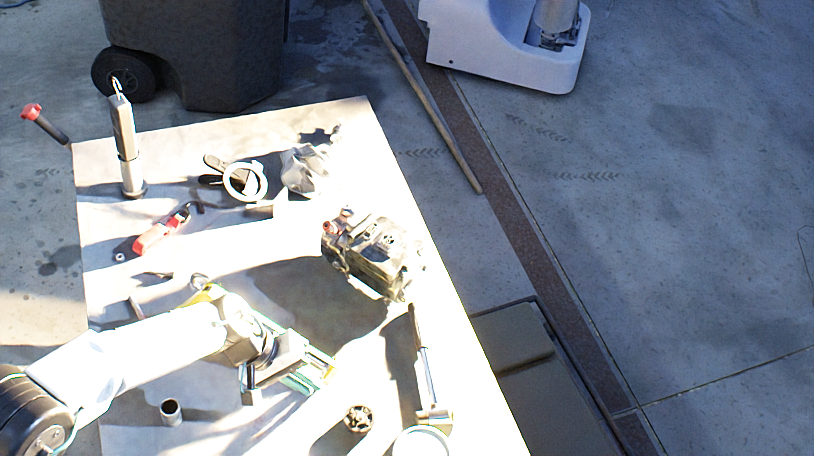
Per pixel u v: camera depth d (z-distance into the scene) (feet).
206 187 6.444
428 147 10.656
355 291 5.766
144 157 6.652
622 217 9.838
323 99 11.269
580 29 11.596
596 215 9.858
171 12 9.943
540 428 7.445
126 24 10.105
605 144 10.772
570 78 11.220
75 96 11.116
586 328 8.652
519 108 11.252
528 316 8.326
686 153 10.672
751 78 11.849
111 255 5.907
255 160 6.681
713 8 13.136
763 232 9.673
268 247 6.031
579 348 8.464
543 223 9.752
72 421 3.226
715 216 9.862
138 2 9.876
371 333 5.510
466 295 8.960
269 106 11.129
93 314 5.522
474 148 10.663
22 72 11.431
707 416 7.861
